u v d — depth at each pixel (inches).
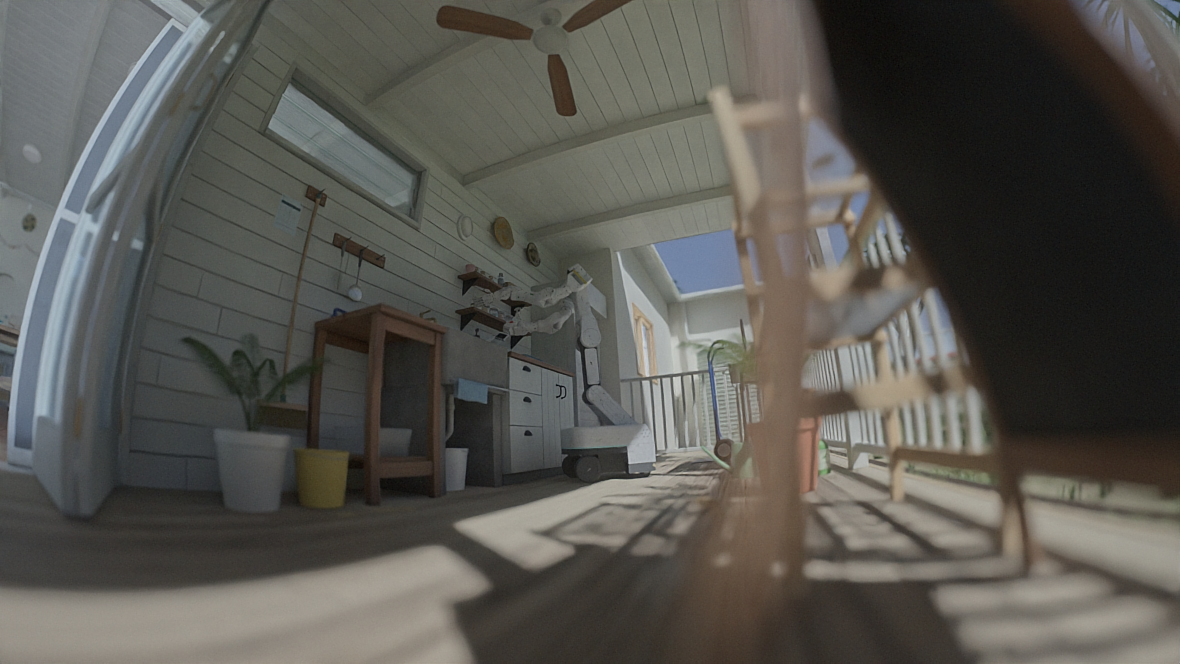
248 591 17.07
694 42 85.55
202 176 50.30
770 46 5.99
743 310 313.60
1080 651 4.09
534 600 23.35
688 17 78.25
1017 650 6.56
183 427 44.14
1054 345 8.63
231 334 55.83
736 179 27.06
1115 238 4.59
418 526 45.49
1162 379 3.41
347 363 81.57
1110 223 4.64
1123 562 6.00
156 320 41.96
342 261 83.46
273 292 65.49
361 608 19.11
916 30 9.28
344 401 78.99
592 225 166.61
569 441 104.70
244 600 15.68
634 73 96.18
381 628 16.95
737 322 313.13
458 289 125.59
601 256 197.66
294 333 69.37
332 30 69.84
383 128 98.40
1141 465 4.03
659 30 82.40
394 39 77.25
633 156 131.16
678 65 93.22
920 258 18.48
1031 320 9.85
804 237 5.15
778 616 17.34
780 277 5.20
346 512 49.32
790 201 5.33
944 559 17.46
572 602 22.96
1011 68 6.04
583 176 141.16
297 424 64.38
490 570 29.73
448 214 124.85
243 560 22.10
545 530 45.77
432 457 73.85
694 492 69.71
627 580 26.86
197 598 13.54
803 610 17.36
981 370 15.27
